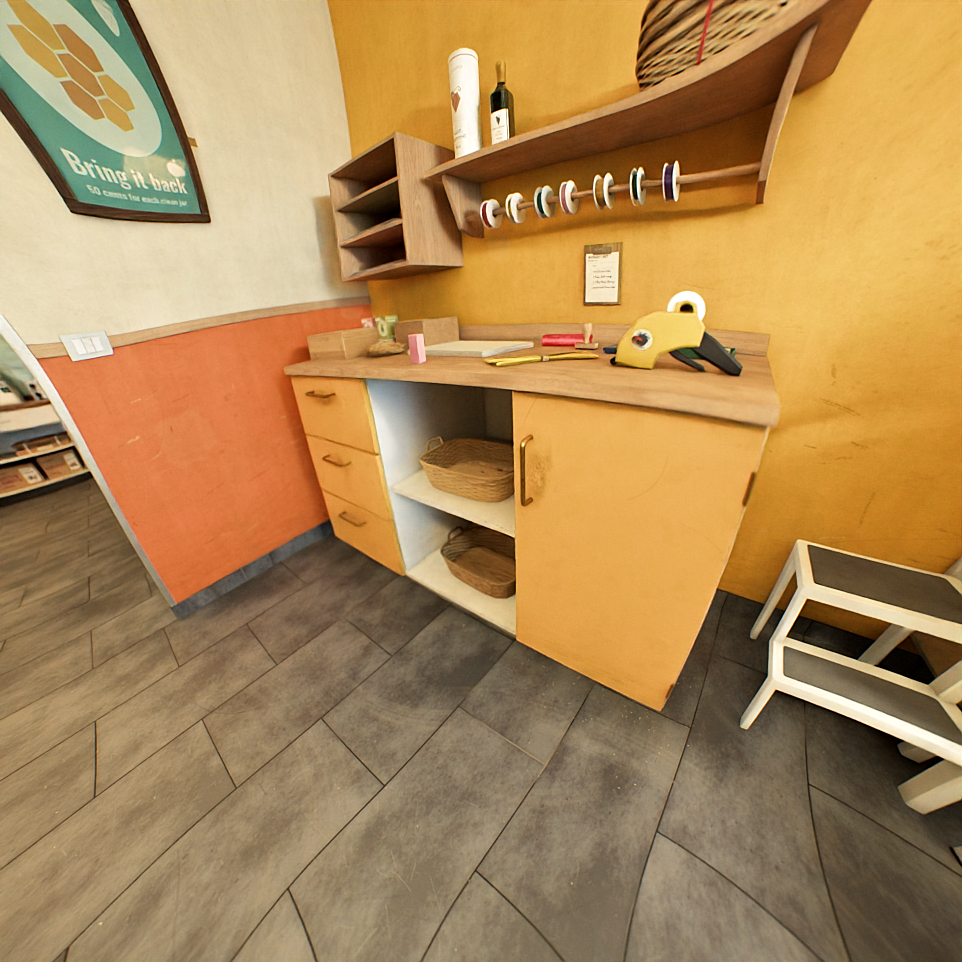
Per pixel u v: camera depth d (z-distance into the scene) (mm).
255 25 991
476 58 838
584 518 736
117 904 596
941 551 731
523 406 715
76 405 913
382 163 1105
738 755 759
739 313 835
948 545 720
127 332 973
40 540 1999
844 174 601
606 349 872
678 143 736
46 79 753
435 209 1117
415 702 1012
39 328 813
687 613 666
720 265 812
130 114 839
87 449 962
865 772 682
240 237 1159
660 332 620
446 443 1278
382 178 1250
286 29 1049
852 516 831
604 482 671
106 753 831
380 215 1365
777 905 536
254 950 533
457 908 566
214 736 894
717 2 508
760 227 717
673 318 598
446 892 590
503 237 1156
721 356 593
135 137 853
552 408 676
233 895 589
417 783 801
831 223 637
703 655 1047
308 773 818
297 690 1052
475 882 603
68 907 605
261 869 622
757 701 771
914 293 607
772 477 946
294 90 1112
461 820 718
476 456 1391
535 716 947
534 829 688
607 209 919
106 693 1000
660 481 599
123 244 898
